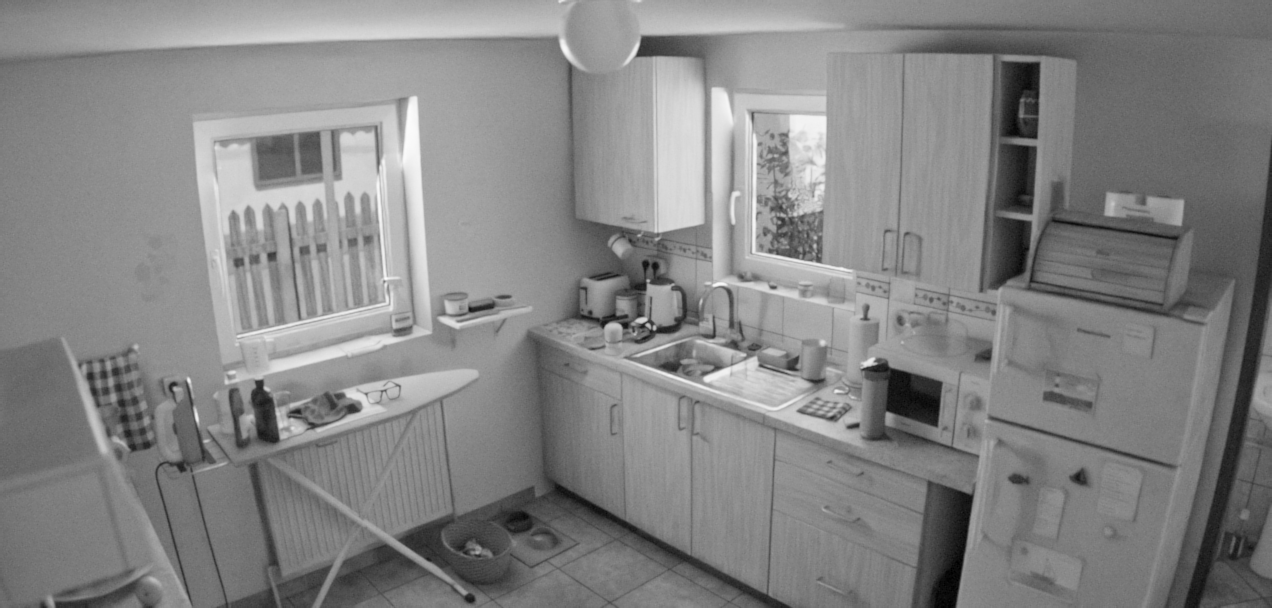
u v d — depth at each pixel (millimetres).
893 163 2537
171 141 2461
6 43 1472
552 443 3789
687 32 3121
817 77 3056
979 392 2310
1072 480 1941
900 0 1695
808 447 2678
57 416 737
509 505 3766
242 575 2844
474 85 3294
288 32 2155
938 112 2391
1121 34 2214
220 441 2428
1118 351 1818
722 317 3635
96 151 2283
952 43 2632
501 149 3444
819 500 2679
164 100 2420
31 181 2143
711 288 3307
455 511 3470
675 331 3636
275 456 2399
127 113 2337
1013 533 2095
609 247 3735
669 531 3280
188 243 2559
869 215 2637
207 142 2673
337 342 3192
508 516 3628
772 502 2845
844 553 2635
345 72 2881
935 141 2417
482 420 3591
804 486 2717
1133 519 1833
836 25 2607
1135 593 1848
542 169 3617
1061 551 1994
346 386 3085
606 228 3946
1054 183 2307
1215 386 2077
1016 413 2044
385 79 3004
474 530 3385
